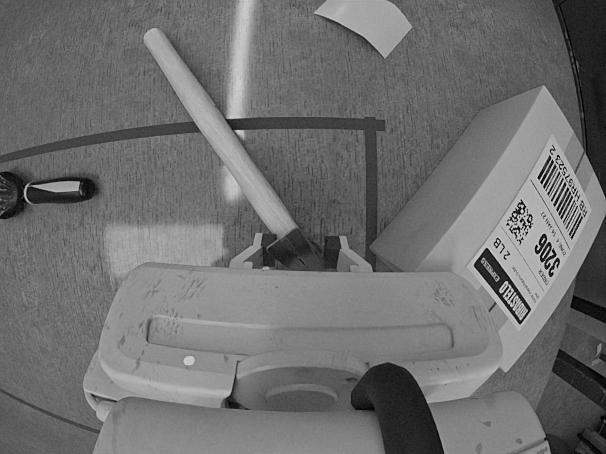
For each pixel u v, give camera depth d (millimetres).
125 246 263
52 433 293
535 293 175
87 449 296
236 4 239
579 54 316
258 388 101
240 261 164
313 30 246
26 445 299
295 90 253
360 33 237
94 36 234
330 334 118
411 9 245
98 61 239
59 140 247
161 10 236
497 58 253
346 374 94
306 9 243
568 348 1190
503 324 178
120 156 253
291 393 98
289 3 241
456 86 256
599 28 241
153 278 136
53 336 272
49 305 267
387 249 228
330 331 120
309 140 258
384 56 250
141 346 101
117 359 94
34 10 219
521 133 162
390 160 263
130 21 235
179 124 252
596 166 333
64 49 233
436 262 169
